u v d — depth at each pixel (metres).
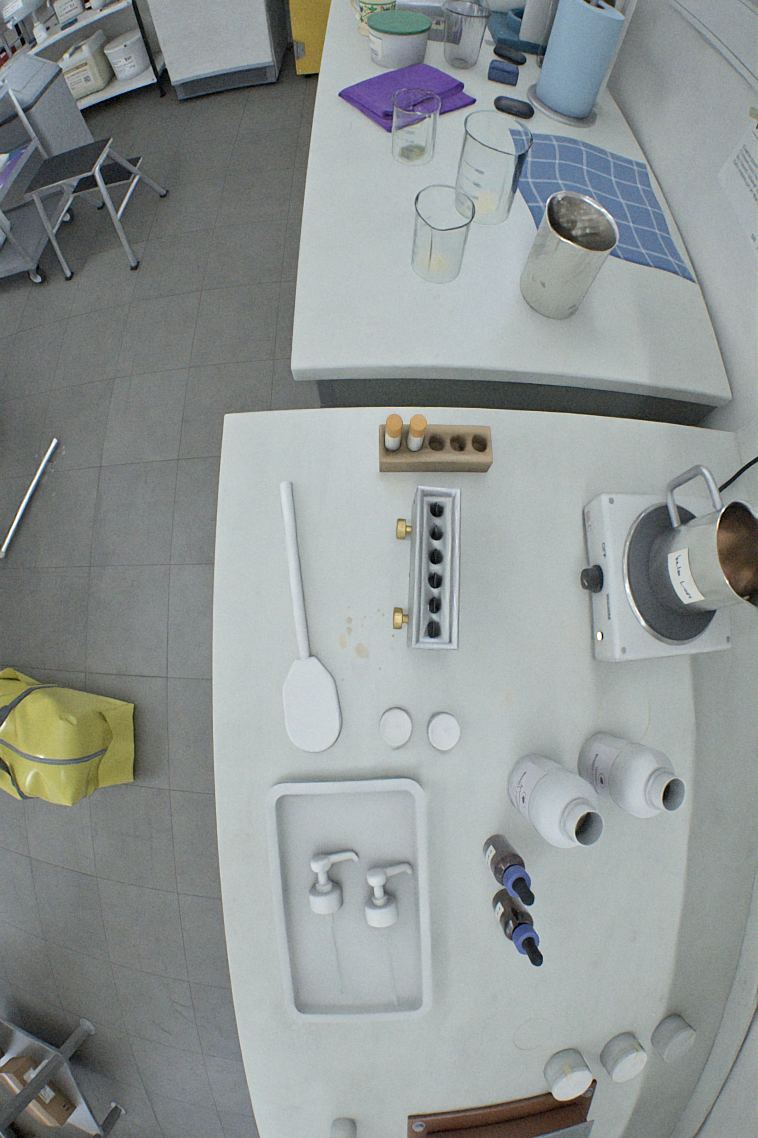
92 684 1.311
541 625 0.471
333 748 0.448
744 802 0.439
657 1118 0.347
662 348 0.532
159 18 1.191
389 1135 0.362
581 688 0.461
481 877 0.428
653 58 0.483
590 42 0.442
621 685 0.462
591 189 0.578
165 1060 1.088
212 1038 1.122
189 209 1.615
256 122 1.721
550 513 0.490
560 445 0.503
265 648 0.462
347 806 0.435
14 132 1.138
